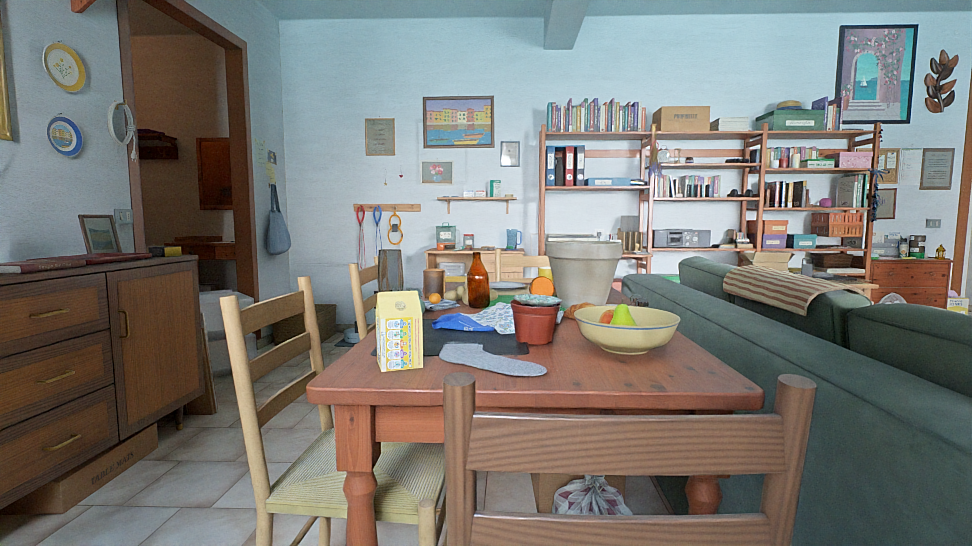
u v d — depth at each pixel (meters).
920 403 0.652
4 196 1.919
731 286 1.486
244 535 1.593
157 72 4.544
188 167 4.624
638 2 3.817
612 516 0.506
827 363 0.832
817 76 4.068
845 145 4.116
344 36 4.163
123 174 2.507
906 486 0.613
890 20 4.005
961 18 3.985
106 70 2.399
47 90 2.094
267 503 1.025
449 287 2.043
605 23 4.082
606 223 4.249
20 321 1.535
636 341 0.985
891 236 4.122
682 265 2.008
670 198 3.883
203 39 4.499
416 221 4.303
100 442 1.838
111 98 2.429
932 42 4.011
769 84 4.087
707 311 1.320
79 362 1.746
